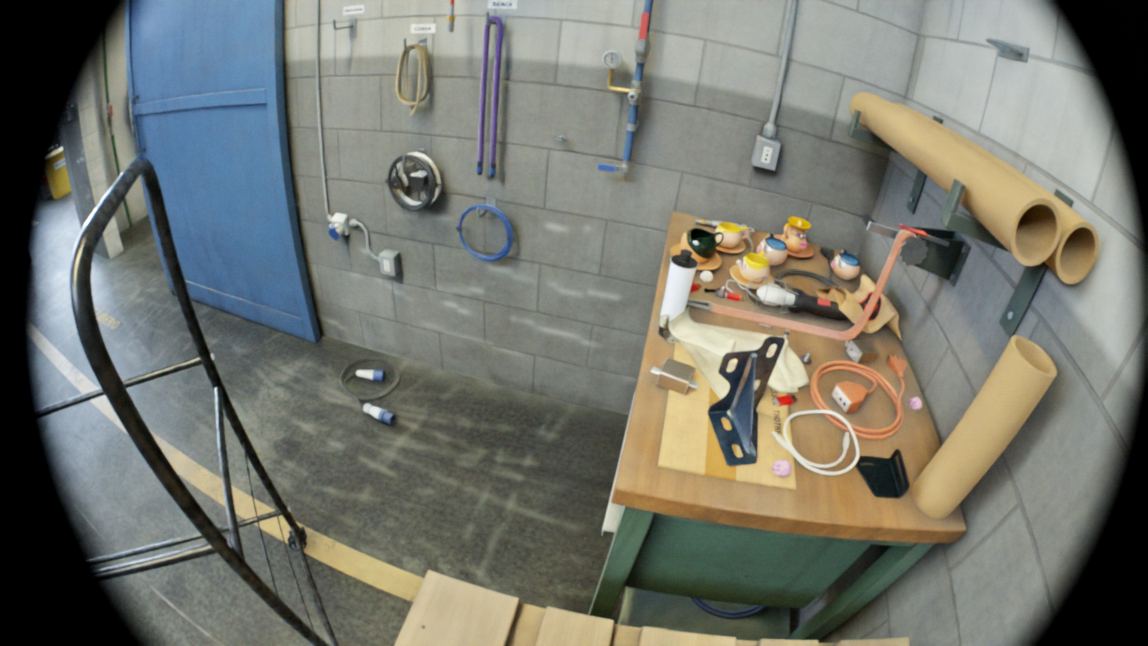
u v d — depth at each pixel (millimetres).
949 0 796
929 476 610
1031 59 522
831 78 1146
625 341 1773
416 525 1433
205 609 965
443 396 1933
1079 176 434
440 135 1492
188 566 1060
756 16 1108
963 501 623
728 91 1244
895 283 1106
